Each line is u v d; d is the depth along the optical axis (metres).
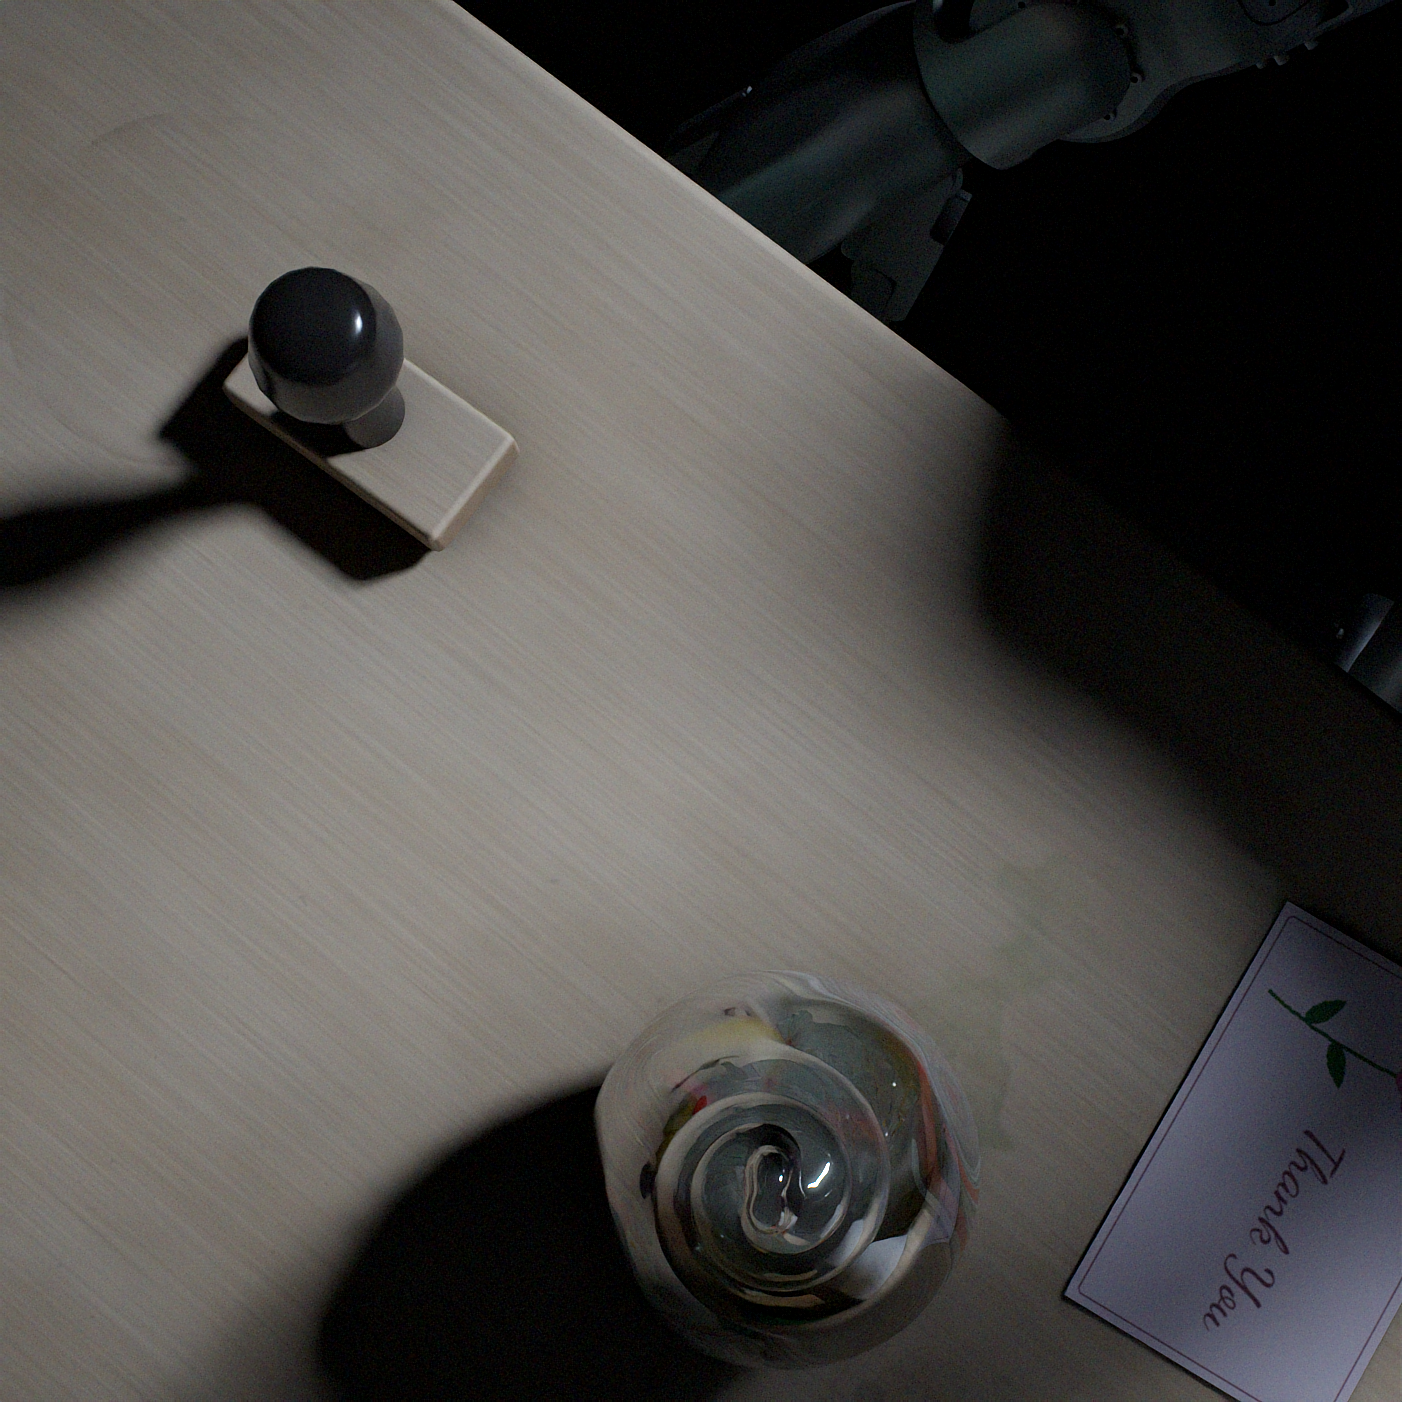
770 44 1.499
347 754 0.494
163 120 0.519
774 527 0.501
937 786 0.491
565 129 0.517
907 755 0.492
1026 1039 0.482
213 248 0.514
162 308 0.511
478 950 0.487
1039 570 0.498
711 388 0.506
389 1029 0.485
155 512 0.504
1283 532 1.441
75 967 0.488
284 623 0.499
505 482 0.504
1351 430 1.451
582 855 0.490
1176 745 0.492
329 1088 0.483
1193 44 0.608
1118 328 1.464
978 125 0.646
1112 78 0.624
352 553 0.502
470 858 0.490
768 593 0.499
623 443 0.505
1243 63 0.605
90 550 0.503
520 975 0.486
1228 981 0.483
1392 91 1.487
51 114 0.519
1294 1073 0.479
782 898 0.488
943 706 0.494
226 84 0.520
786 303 0.509
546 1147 0.480
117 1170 0.481
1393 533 1.440
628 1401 0.471
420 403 0.490
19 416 0.508
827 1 1.504
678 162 0.756
